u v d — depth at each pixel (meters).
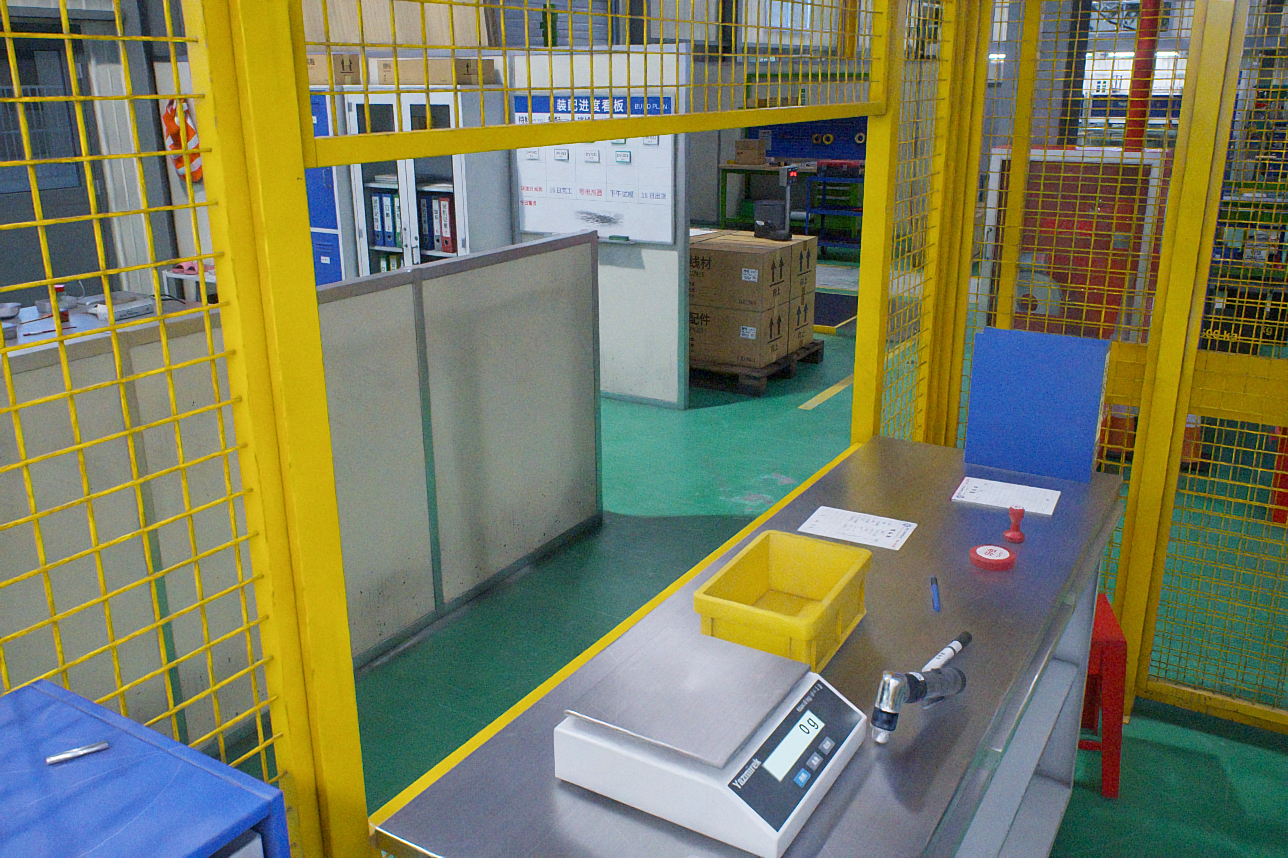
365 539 3.490
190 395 2.848
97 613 2.713
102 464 2.663
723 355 6.672
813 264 7.022
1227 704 3.097
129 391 2.690
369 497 3.477
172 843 0.699
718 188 13.893
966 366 7.156
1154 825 2.781
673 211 5.922
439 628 3.798
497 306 3.888
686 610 1.893
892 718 1.496
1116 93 20.954
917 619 1.856
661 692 1.448
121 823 0.719
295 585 1.203
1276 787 2.925
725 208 13.154
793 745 1.395
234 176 1.058
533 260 4.029
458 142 1.324
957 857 2.017
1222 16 2.663
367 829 1.349
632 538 4.527
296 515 1.172
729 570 1.776
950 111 3.022
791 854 1.299
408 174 6.335
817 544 1.876
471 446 3.882
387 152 1.226
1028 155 3.004
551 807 1.385
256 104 1.049
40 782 0.761
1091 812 2.831
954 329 3.228
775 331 6.678
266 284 1.099
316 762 1.271
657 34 13.949
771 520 2.273
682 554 4.373
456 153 1.324
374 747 3.126
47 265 0.929
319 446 1.185
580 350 4.387
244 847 0.734
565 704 1.612
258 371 1.118
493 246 6.421
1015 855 2.516
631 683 1.470
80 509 2.631
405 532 3.649
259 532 1.163
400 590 3.672
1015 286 3.192
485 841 1.324
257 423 1.127
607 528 4.629
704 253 6.558
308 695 1.244
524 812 1.376
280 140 1.080
